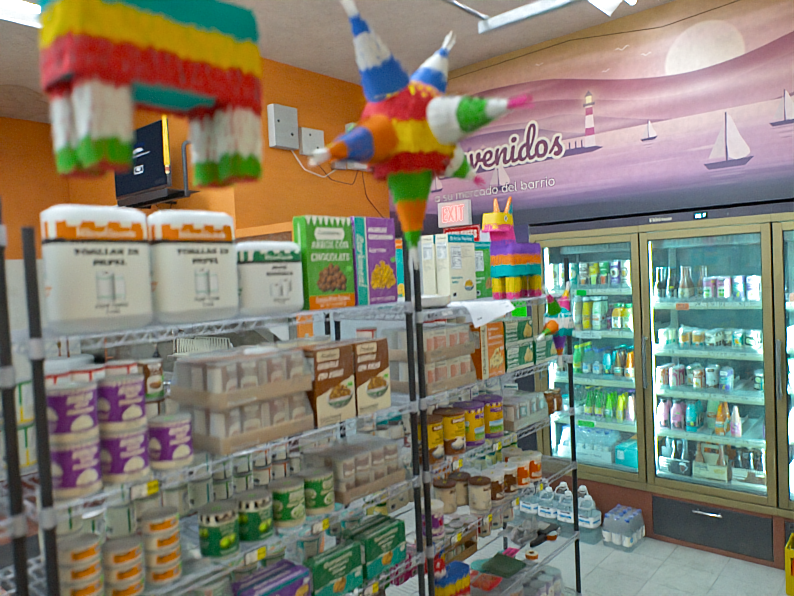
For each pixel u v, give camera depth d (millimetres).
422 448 2208
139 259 1442
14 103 5219
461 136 1198
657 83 3889
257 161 927
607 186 4139
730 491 3755
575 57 4230
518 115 4543
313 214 4765
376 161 1223
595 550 3962
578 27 4147
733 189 3644
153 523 1460
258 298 1687
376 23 3921
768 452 3608
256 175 924
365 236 2011
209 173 951
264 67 4429
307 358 1850
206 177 946
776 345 3497
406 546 2247
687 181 3808
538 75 4419
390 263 2104
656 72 3888
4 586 3840
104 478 1412
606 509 4287
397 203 1302
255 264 1682
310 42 4184
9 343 1225
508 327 2666
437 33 4133
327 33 4044
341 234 1934
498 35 4220
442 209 4987
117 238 1396
